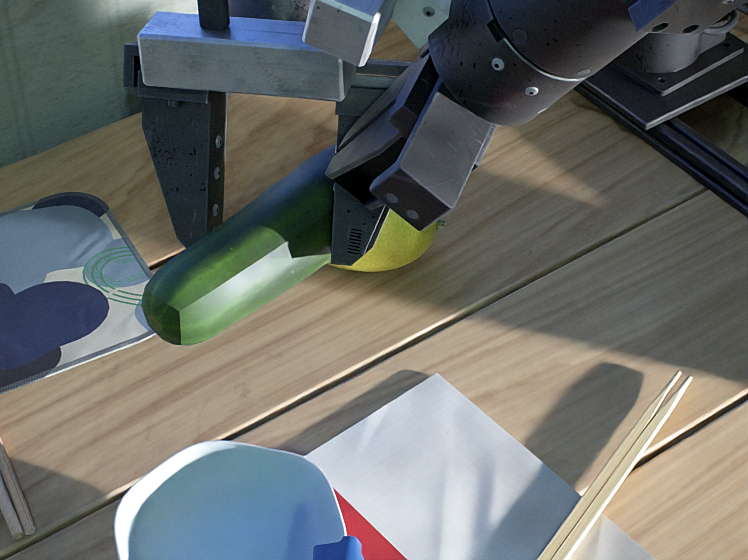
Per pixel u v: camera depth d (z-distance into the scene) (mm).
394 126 565
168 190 701
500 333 899
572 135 1041
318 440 836
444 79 555
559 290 927
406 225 892
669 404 848
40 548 781
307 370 876
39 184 998
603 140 1037
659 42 1027
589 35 514
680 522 797
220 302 667
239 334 897
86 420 846
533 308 915
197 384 867
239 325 902
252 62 619
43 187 996
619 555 777
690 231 968
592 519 788
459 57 546
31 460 824
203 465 790
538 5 513
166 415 849
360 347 890
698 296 924
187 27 628
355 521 792
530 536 786
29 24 991
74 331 895
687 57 1044
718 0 489
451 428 840
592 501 799
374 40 538
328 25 529
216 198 711
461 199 990
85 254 945
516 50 530
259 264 682
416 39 564
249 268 679
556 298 922
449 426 841
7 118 1025
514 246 956
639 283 932
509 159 1021
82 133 1073
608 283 932
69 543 783
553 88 544
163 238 959
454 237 962
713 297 923
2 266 936
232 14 666
